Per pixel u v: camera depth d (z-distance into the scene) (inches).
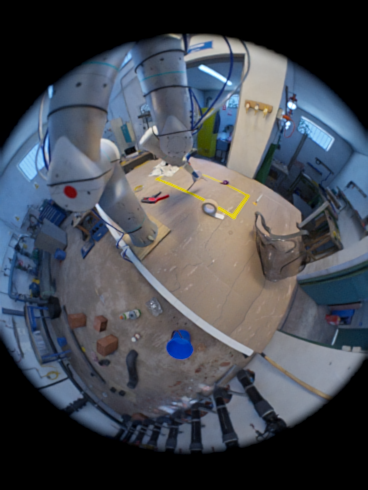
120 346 30.56
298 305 34.74
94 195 4.73
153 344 33.14
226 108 48.02
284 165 50.09
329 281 18.92
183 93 2.58
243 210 21.11
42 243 31.50
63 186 2.78
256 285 14.15
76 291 41.91
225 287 14.45
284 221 19.82
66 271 47.81
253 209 21.31
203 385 20.66
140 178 29.47
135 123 32.65
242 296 13.62
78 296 40.58
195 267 16.04
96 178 4.02
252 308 12.60
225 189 24.56
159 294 44.48
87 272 48.52
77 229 66.54
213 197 23.02
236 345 10.20
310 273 30.97
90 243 56.08
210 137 85.15
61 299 36.73
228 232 18.63
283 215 20.72
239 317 12.21
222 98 37.40
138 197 24.40
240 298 13.52
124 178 8.43
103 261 52.04
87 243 56.32
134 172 32.72
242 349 9.69
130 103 18.12
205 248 17.39
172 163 14.11
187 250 17.34
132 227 12.75
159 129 6.02
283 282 13.74
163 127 5.84
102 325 32.08
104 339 26.40
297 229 18.72
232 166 32.17
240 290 14.07
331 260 19.14
